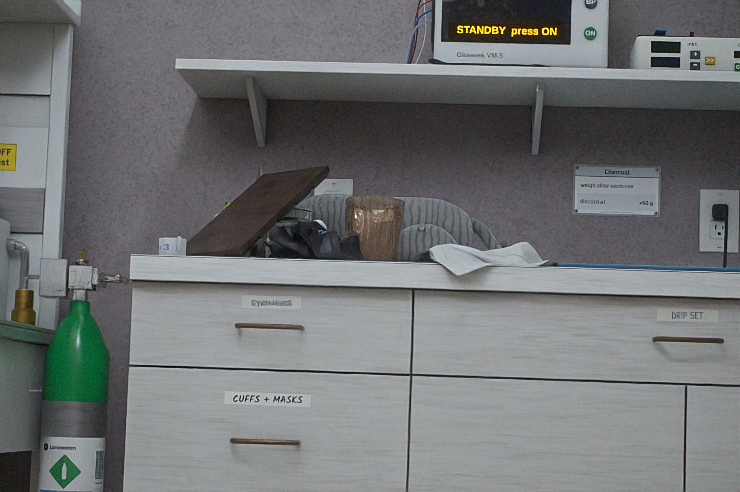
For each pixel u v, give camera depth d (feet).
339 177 10.410
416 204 9.804
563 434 8.462
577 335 8.504
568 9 9.774
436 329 8.546
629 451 8.436
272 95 10.341
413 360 8.537
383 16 10.490
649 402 8.453
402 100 10.356
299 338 8.579
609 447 8.443
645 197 10.287
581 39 9.762
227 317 8.610
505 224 10.327
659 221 10.277
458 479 8.469
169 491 8.543
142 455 8.567
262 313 8.602
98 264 10.442
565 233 10.302
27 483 10.339
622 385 8.469
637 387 8.464
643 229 10.278
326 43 10.493
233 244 8.853
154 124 10.505
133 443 8.576
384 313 8.568
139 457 8.567
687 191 10.285
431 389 8.519
